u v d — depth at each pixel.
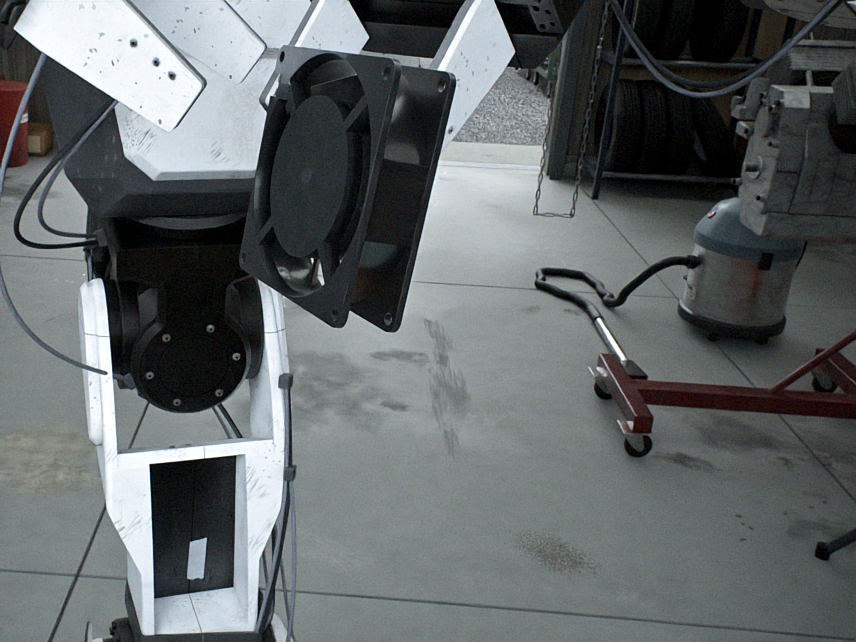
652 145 5.024
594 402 2.969
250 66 0.416
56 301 3.513
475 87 0.376
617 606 2.087
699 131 5.040
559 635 1.992
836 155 2.440
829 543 2.277
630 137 5.020
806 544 2.338
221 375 0.845
